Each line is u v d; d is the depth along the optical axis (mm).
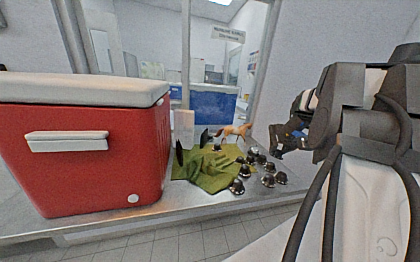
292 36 739
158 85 370
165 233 1084
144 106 272
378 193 115
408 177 100
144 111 278
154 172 349
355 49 876
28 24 483
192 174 500
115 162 302
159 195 392
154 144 324
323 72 198
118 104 258
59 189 295
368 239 106
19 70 525
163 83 475
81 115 248
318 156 168
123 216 341
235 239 1093
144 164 323
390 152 118
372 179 120
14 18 470
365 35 852
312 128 190
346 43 841
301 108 340
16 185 694
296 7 684
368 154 120
